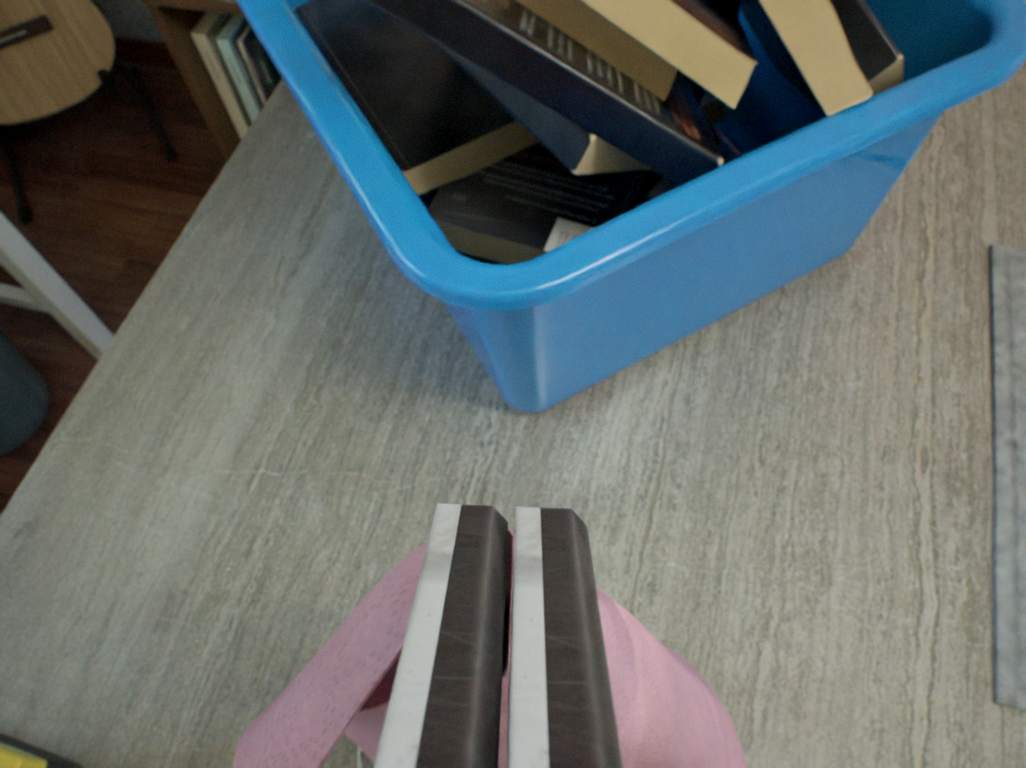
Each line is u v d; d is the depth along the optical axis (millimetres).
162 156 1704
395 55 473
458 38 317
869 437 467
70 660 431
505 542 91
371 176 349
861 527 439
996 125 592
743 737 388
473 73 372
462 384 505
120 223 1608
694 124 362
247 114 1319
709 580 430
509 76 326
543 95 330
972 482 448
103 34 1545
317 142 632
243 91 1243
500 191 446
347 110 373
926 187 564
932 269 527
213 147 1706
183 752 402
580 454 474
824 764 380
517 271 316
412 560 107
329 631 430
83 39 1534
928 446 461
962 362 489
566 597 78
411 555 109
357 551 452
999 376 477
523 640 71
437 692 64
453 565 83
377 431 492
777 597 423
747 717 393
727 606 422
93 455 497
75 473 491
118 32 1823
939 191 562
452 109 446
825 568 429
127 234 1590
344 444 489
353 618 115
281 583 445
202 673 422
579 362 440
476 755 58
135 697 418
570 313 381
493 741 61
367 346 526
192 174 1667
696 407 485
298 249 574
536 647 70
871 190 450
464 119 441
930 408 474
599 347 437
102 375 528
